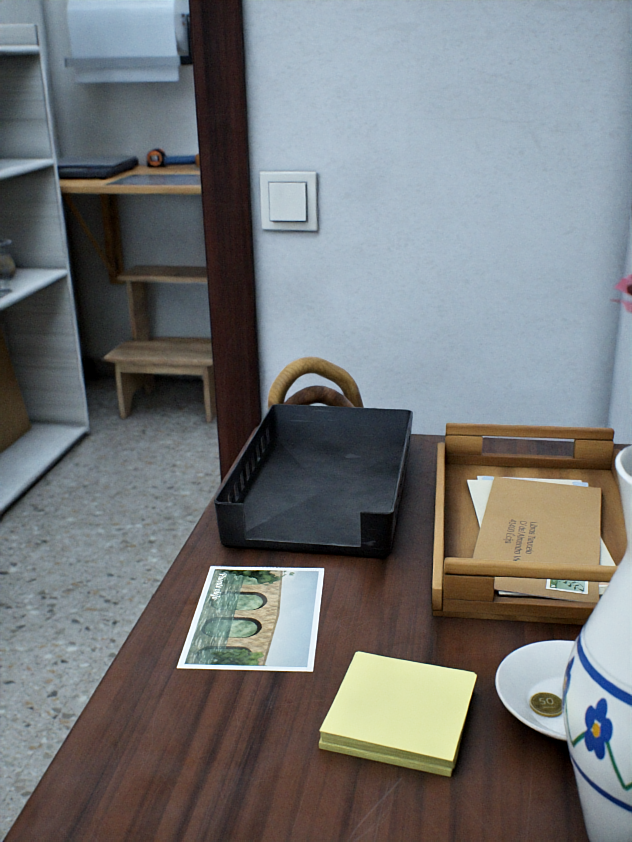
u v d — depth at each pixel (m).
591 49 1.147
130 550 2.435
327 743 0.605
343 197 1.269
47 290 2.998
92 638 2.068
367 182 1.256
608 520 0.884
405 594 0.780
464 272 1.280
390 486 0.967
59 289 2.990
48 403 3.160
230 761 0.599
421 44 1.178
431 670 0.658
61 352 3.076
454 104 1.199
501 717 0.634
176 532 2.523
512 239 1.252
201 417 3.328
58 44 3.314
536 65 1.165
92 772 0.592
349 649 0.709
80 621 2.131
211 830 0.545
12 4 3.061
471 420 1.362
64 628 2.106
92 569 2.348
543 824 0.545
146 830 0.546
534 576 0.721
